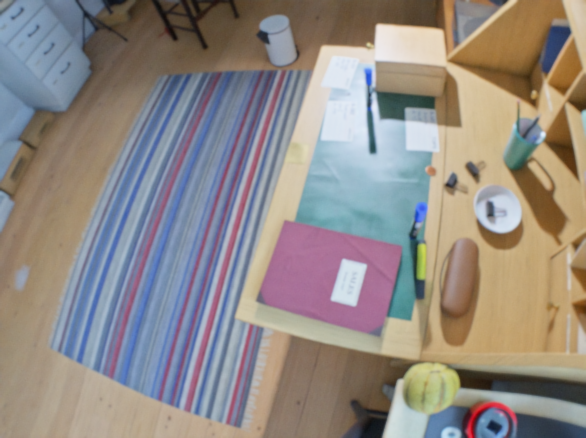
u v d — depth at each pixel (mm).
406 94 828
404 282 637
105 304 1558
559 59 597
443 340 575
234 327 1402
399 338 594
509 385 969
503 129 733
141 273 1594
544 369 371
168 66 2272
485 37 735
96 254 1695
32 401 1393
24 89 2153
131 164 1915
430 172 721
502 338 549
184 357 1381
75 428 1300
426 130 770
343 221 715
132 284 1578
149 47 2461
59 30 2030
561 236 598
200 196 1716
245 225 1597
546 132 670
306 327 637
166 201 1745
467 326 575
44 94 2165
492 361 421
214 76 2102
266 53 2110
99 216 1801
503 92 780
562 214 616
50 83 2092
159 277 1566
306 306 635
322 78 903
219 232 1608
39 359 1491
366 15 2125
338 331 623
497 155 708
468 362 464
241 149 1793
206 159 1810
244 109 1916
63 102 2274
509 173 684
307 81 1921
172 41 2420
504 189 651
